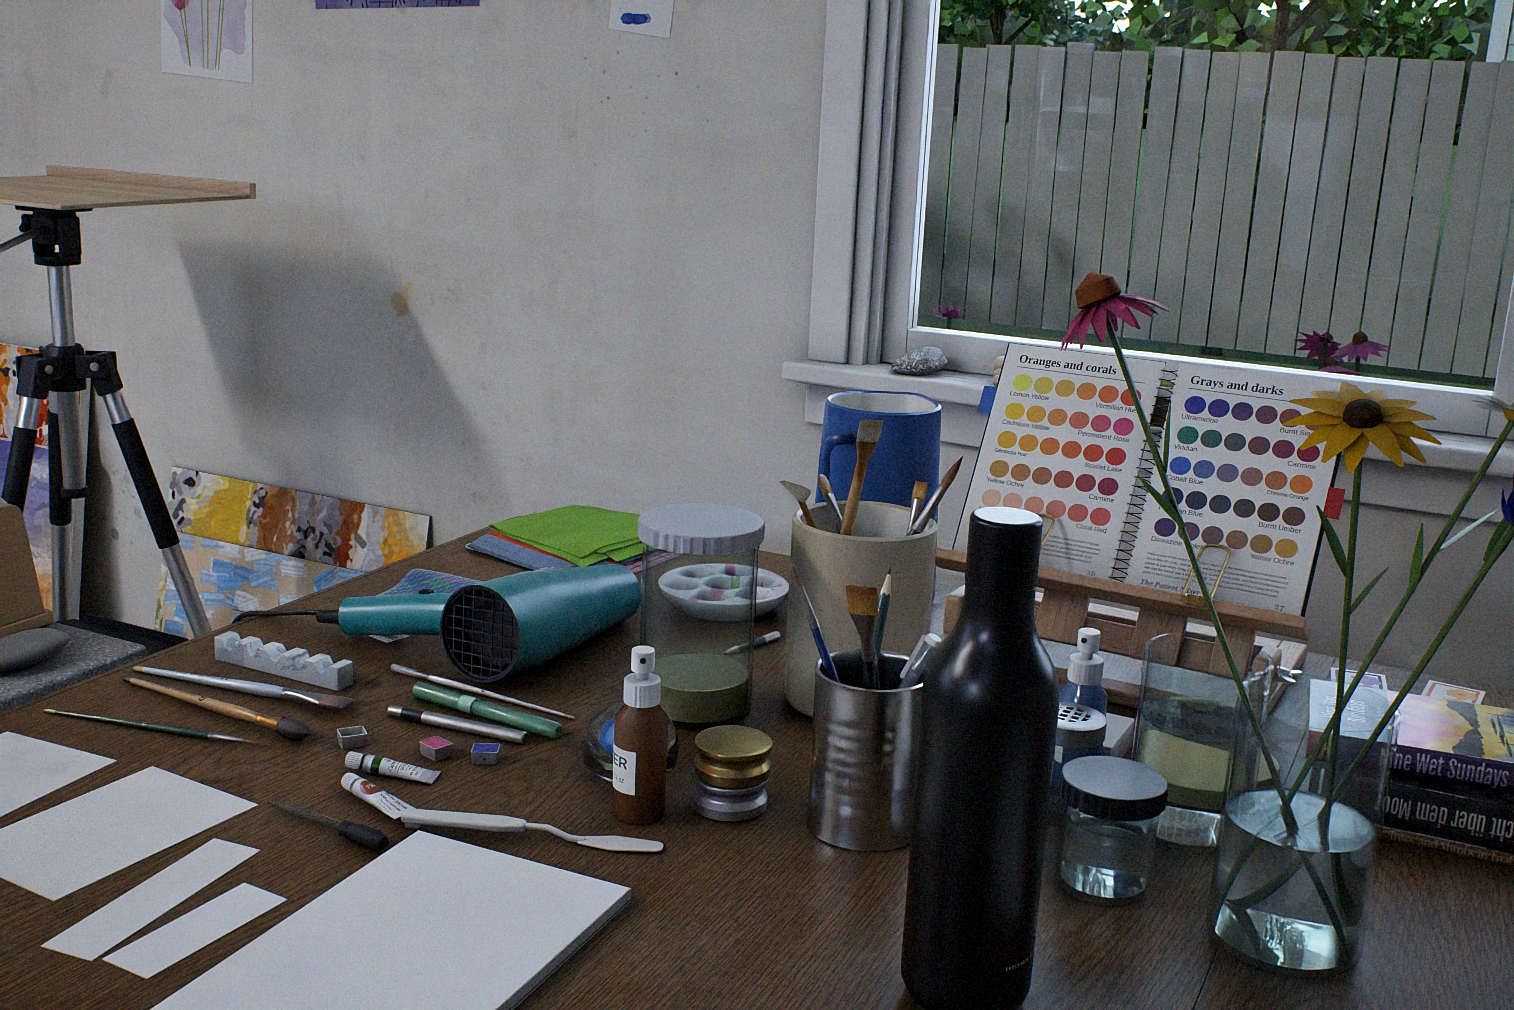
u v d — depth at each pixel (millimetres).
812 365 1930
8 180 2101
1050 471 1376
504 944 860
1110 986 864
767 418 2021
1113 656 1377
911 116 1883
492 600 1221
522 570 1537
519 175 2106
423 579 1459
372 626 1311
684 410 2073
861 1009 831
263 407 2400
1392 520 1709
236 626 1349
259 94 2271
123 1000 808
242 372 2404
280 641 1319
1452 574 1694
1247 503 1296
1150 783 948
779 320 1983
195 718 1157
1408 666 1736
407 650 1312
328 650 1304
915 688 982
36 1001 804
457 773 1087
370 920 878
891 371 1911
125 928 874
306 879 936
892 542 1156
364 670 1264
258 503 2433
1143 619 1309
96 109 2418
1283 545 1274
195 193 2037
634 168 2027
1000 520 767
